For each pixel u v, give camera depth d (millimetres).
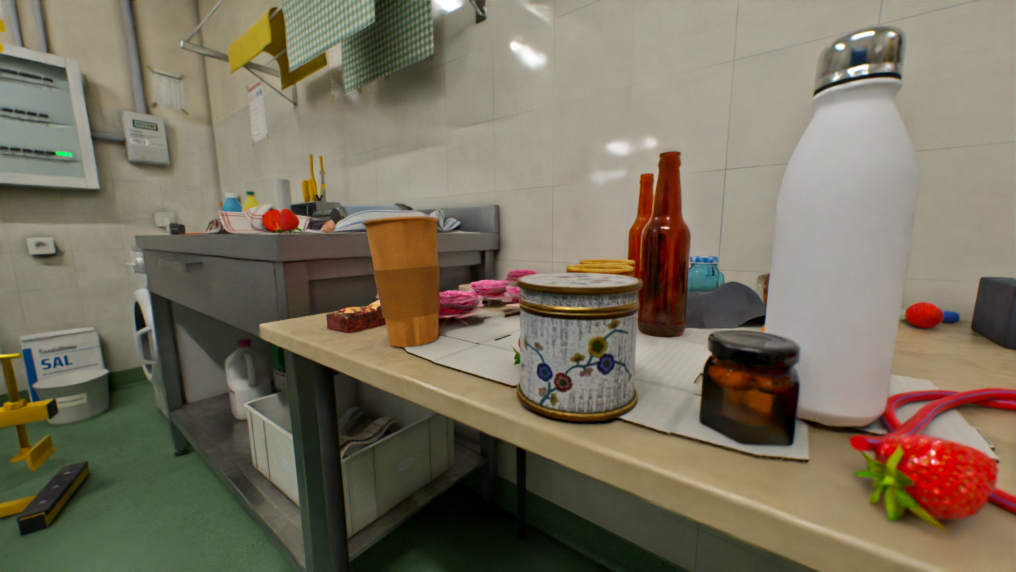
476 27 1062
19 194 1885
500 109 1047
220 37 2199
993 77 527
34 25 1877
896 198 222
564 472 1069
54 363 1918
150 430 1733
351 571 1000
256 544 1089
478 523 1164
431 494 1005
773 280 274
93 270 2105
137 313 1750
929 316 505
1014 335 427
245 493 1014
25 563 1030
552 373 268
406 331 439
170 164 2322
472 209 1124
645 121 817
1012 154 525
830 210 234
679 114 775
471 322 566
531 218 1029
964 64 541
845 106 236
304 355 488
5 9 1807
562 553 1052
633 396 292
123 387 2229
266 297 719
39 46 1895
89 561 1036
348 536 857
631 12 807
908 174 222
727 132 728
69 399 1783
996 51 523
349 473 842
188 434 1330
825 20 624
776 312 270
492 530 1136
